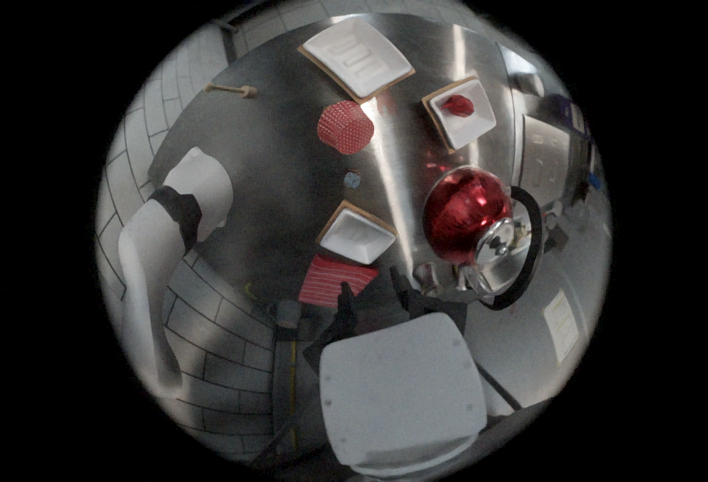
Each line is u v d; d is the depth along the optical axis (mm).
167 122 162
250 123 176
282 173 240
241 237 314
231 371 278
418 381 57
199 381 147
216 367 236
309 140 211
